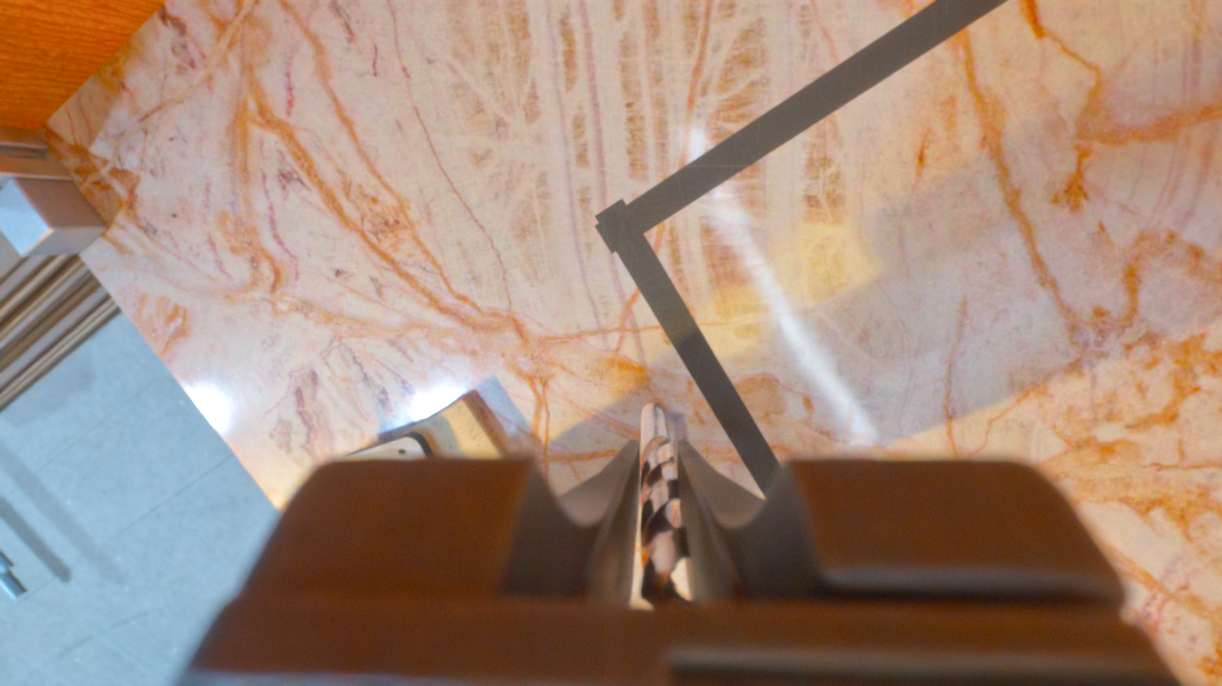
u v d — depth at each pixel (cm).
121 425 136.2
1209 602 34.2
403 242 34.9
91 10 30.8
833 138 30.2
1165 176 28.7
